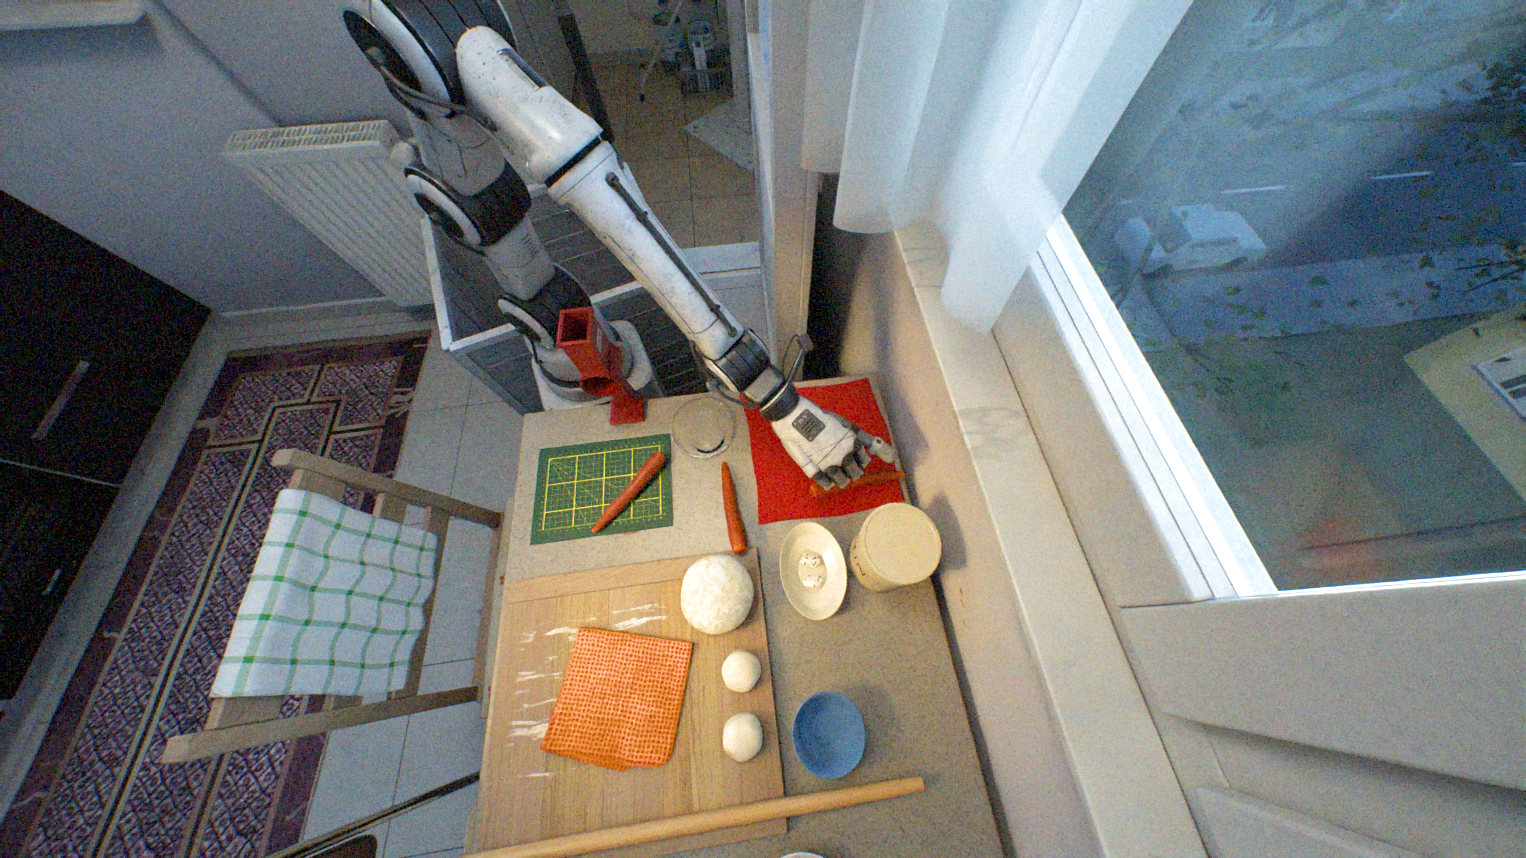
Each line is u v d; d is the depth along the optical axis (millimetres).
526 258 691
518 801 582
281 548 627
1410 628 200
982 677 624
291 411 1675
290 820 1166
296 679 613
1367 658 216
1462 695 187
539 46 2054
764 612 696
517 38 2016
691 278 519
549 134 407
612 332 975
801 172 683
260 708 584
